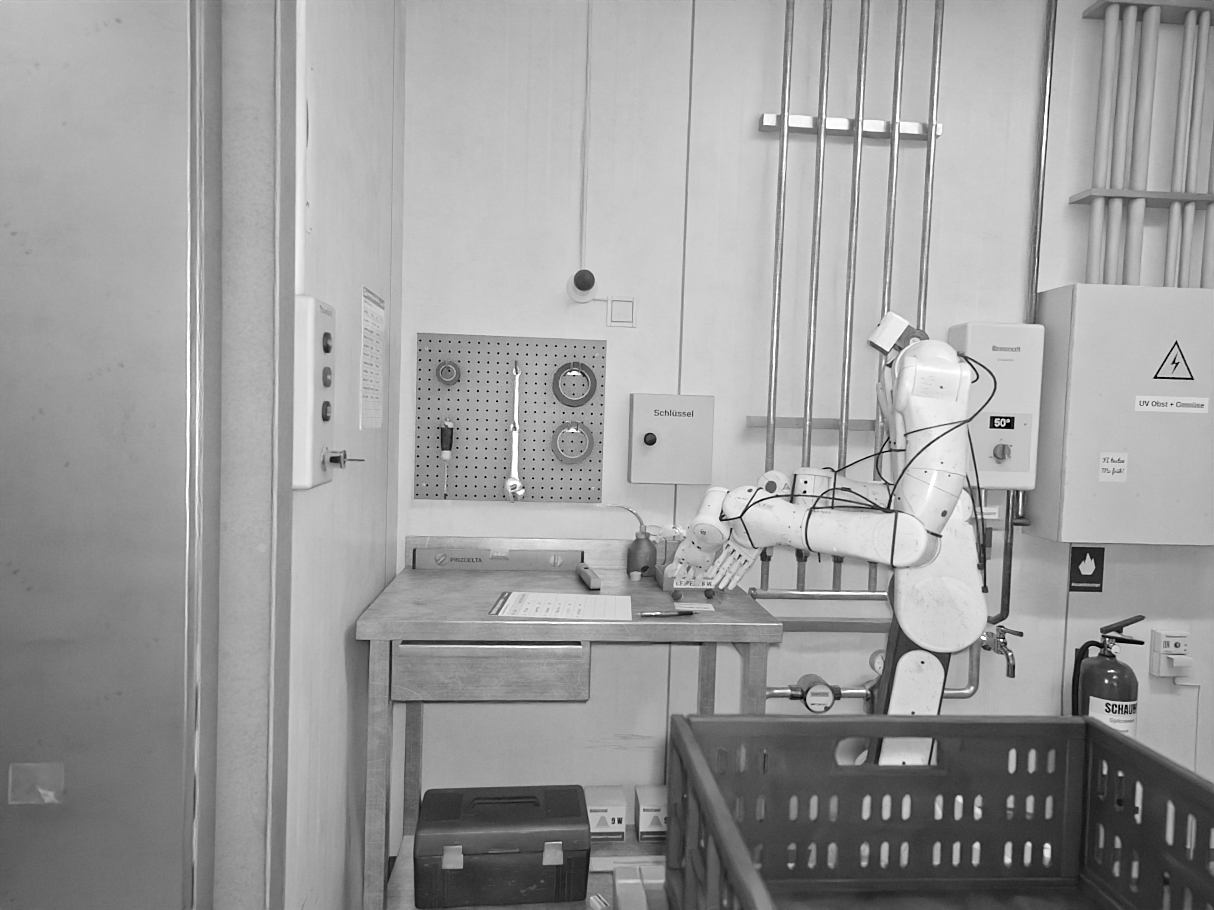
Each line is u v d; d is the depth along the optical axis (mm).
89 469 810
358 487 1593
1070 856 714
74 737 822
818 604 2150
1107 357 2009
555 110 2025
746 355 2099
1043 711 2221
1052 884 713
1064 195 2151
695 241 2072
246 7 870
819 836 693
